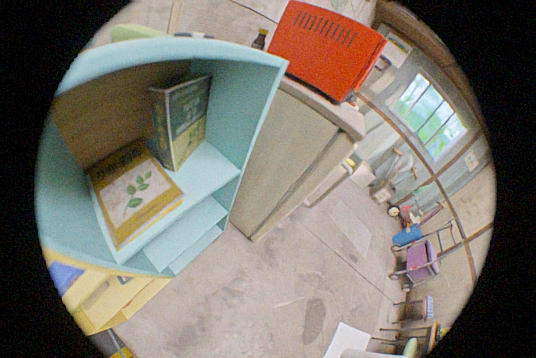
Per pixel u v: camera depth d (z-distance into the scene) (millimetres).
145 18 94
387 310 825
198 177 341
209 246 775
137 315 386
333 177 1656
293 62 265
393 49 775
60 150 90
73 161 143
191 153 370
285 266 860
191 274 647
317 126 289
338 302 796
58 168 80
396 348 521
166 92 165
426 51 490
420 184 1412
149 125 319
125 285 290
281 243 948
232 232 877
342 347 561
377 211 1658
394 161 1520
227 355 433
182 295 562
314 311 721
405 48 662
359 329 677
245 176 538
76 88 78
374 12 501
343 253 1069
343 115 260
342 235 1180
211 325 519
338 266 980
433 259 735
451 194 1053
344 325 678
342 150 285
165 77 254
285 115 318
